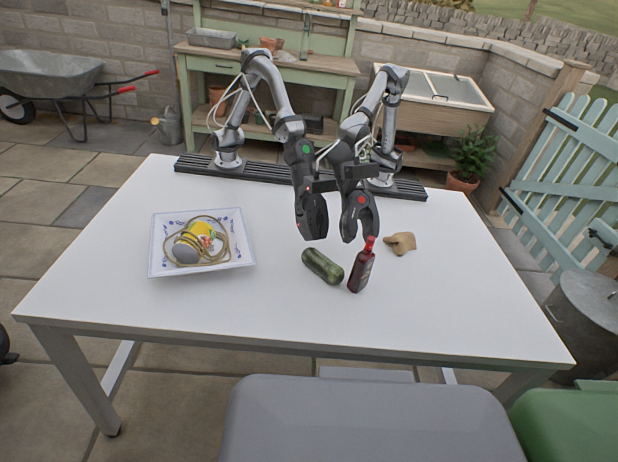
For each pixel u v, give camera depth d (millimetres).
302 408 498
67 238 1899
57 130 2917
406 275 956
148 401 1275
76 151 2676
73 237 1912
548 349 811
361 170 715
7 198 2106
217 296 808
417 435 484
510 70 2627
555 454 508
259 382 527
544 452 519
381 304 857
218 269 812
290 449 449
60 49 2881
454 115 2612
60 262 824
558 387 1554
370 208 819
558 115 2102
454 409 528
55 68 2857
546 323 878
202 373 1393
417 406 525
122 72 3008
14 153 2533
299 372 1451
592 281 1462
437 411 521
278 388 522
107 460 1109
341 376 579
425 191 1318
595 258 1795
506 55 2633
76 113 3243
